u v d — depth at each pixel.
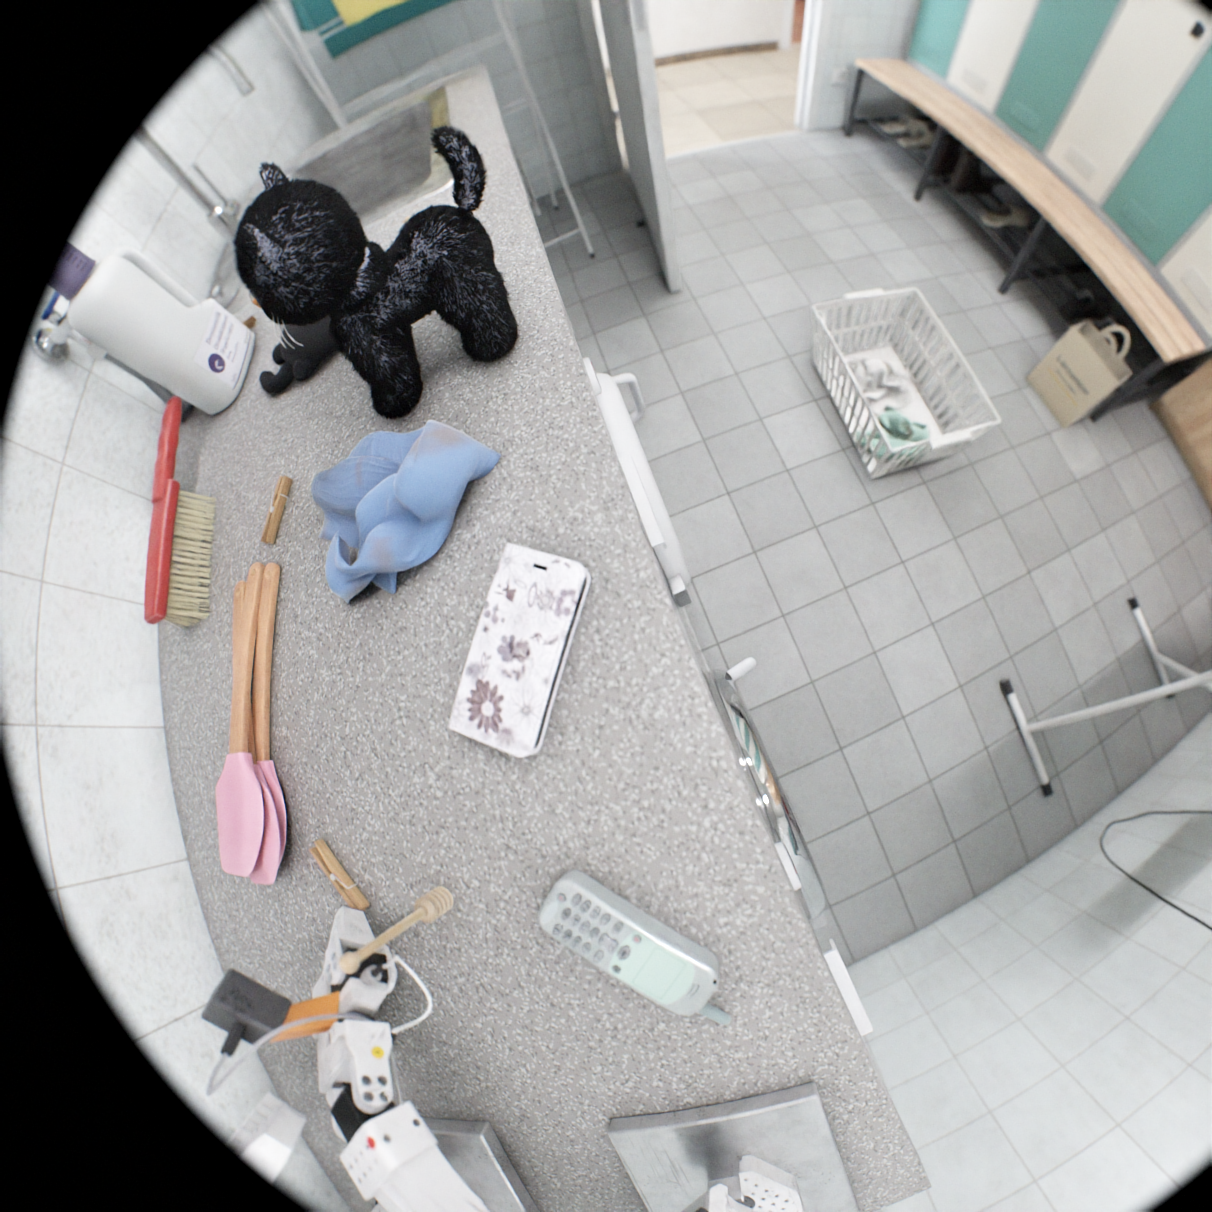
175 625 0.323
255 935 0.255
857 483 1.329
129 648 0.280
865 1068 0.243
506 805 0.293
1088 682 1.184
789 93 1.936
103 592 0.261
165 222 0.345
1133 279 1.059
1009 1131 0.393
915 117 1.739
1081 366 1.186
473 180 0.247
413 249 0.263
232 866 0.226
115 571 0.280
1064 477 1.338
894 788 1.133
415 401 0.361
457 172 0.238
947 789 1.128
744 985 0.263
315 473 0.357
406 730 0.304
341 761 0.297
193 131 0.363
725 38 1.987
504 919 0.273
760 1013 0.257
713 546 1.287
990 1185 0.322
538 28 1.003
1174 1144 0.235
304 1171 0.174
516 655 0.301
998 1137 0.392
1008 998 0.665
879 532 1.294
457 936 0.268
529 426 0.360
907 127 1.615
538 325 0.387
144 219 0.304
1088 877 0.869
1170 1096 0.299
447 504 0.312
